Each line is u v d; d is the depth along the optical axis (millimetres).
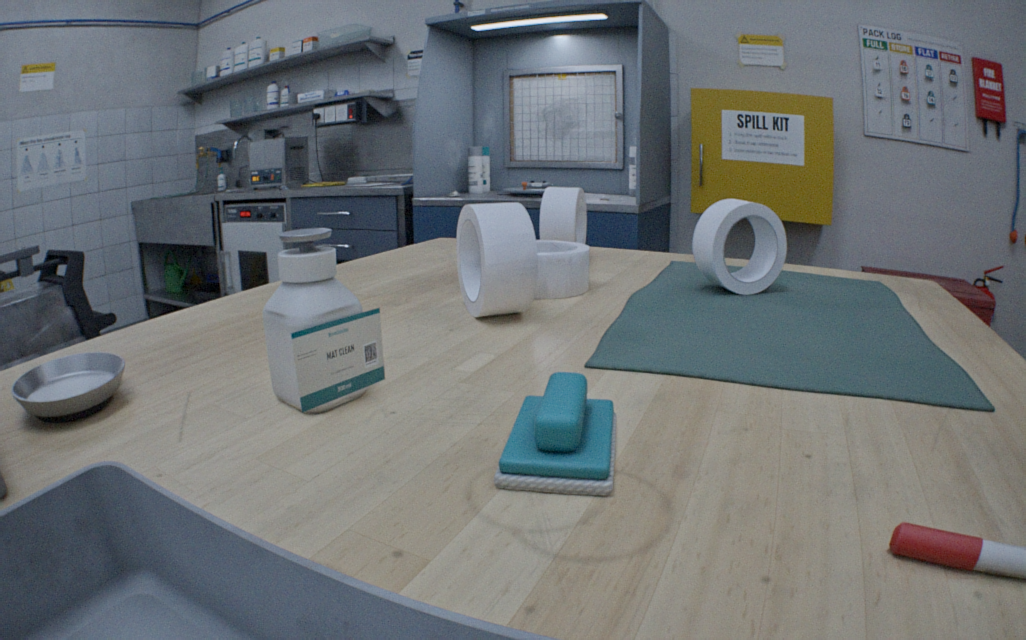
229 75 3287
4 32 2083
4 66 2178
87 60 2820
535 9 2031
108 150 3185
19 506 124
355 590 123
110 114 3132
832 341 454
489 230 503
